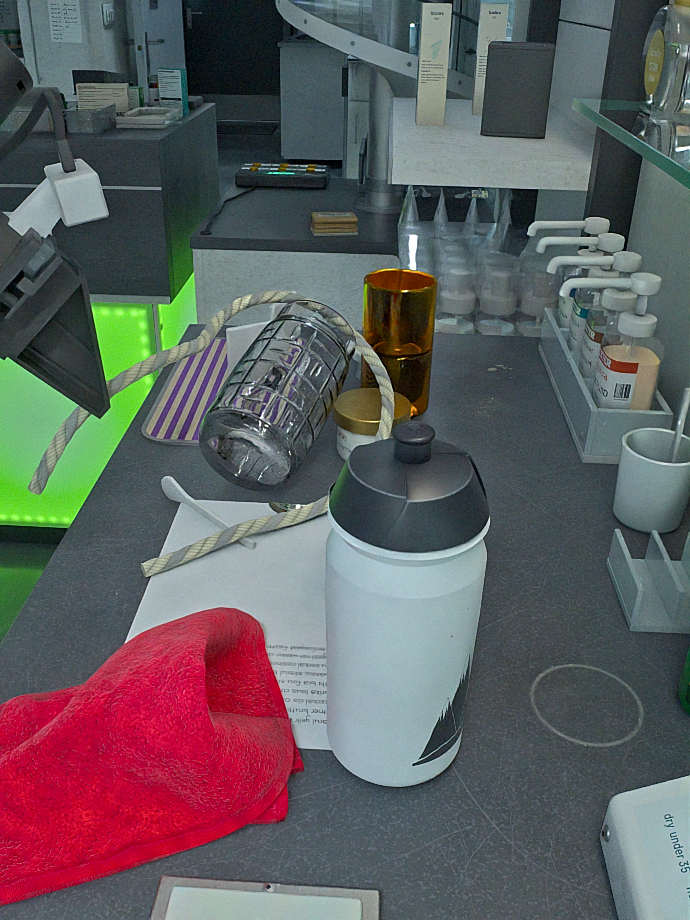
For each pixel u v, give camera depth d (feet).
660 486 1.979
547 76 3.307
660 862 1.155
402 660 1.231
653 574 1.918
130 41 13.198
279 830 1.323
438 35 3.522
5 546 7.071
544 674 1.635
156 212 5.620
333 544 1.245
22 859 1.250
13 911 1.194
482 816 1.351
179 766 1.281
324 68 20.143
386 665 1.241
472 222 4.268
